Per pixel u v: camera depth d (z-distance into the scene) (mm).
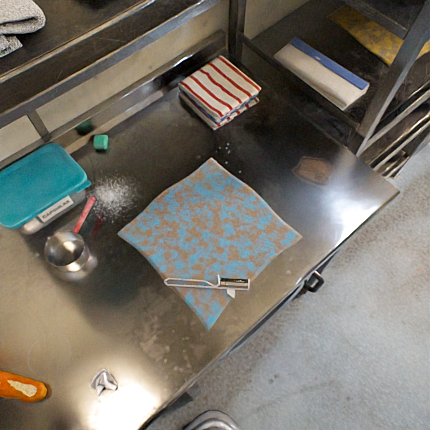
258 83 1145
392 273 1873
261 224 955
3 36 534
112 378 793
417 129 1578
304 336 1746
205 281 888
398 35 796
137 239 934
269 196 989
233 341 842
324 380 1673
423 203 2031
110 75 997
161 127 1076
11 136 929
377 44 1264
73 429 771
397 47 1259
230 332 847
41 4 592
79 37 513
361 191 997
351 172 1021
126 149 1044
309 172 1019
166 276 897
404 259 1903
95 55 553
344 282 1851
